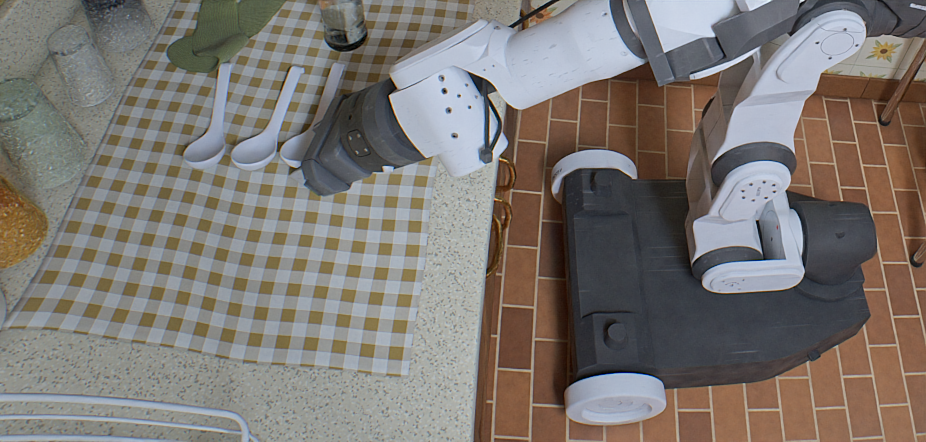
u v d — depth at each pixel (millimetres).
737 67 1338
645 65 2229
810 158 2231
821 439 1667
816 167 2214
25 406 579
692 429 1613
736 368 1604
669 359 1551
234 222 772
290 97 894
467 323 785
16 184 707
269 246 768
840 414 1721
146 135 801
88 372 613
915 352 1881
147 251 712
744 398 1695
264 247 765
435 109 708
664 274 1686
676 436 1593
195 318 684
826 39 1128
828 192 2164
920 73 2405
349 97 772
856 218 1692
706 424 1630
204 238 746
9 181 706
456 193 890
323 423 662
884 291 1986
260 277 741
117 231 713
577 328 1531
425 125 715
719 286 1584
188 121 834
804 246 1658
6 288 637
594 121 2127
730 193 1351
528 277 1764
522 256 1797
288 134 871
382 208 846
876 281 2001
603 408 1528
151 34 897
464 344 768
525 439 1498
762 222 1757
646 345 1539
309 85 927
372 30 1016
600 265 1637
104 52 855
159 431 601
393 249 816
